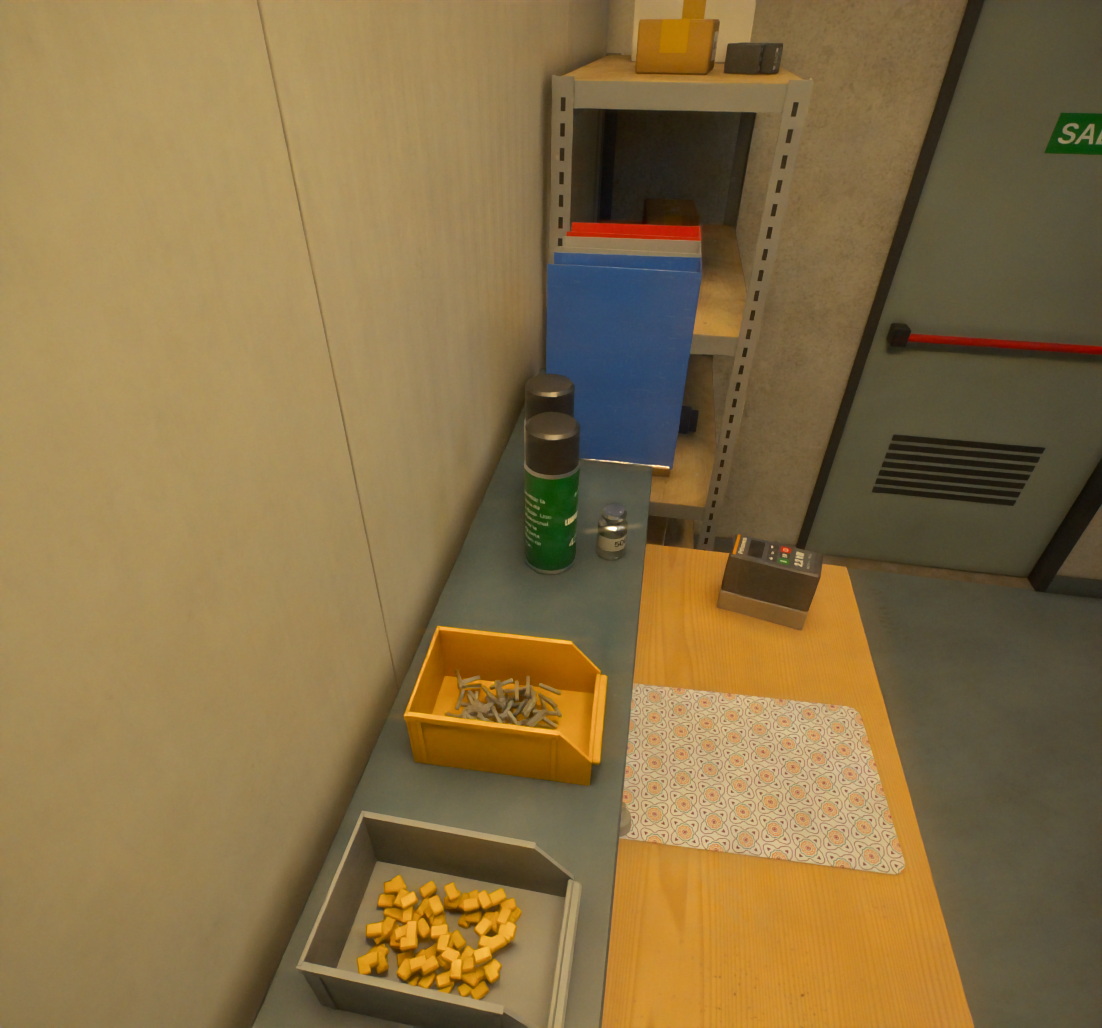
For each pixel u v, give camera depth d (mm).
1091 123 1844
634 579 825
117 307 293
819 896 925
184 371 340
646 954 867
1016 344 2171
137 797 342
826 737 1126
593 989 477
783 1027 805
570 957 460
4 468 250
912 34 1750
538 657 659
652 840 985
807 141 1935
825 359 2311
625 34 1860
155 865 362
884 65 1799
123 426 304
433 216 671
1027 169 1933
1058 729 2193
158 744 353
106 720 315
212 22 331
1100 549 2564
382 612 662
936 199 2019
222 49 340
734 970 853
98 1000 331
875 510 2711
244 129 365
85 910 316
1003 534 2672
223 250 359
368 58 496
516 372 1170
